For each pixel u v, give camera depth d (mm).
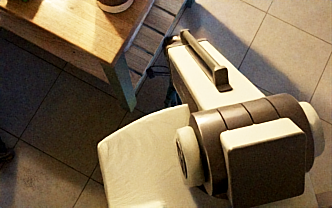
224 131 406
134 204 560
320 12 1848
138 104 1713
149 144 583
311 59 1788
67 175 1630
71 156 1650
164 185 569
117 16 838
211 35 1803
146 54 1540
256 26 1821
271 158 384
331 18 1842
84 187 1621
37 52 1759
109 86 1729
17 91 1711
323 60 1788
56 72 1738
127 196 563
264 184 400
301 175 403
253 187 399
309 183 576
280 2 1855
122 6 810
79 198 1608
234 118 416
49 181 1622
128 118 1696
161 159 578
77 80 1731
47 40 1543
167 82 1741
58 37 833
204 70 582
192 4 1830
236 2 1848
